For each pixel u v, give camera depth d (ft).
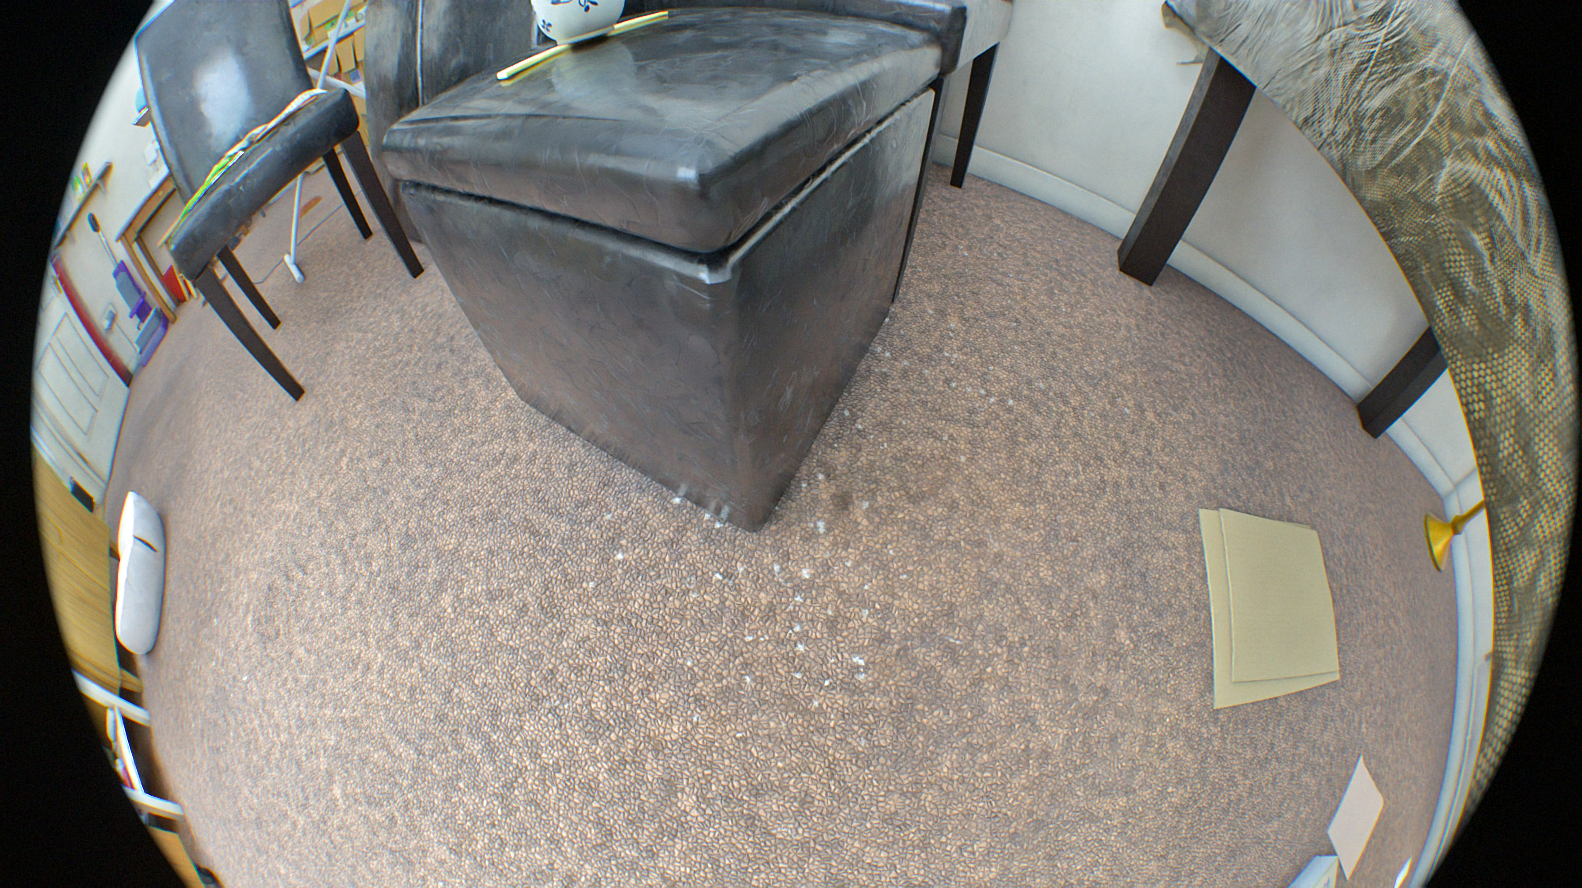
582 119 0.614
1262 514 1.762
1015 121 2.891
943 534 1.733
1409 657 1.012
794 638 1.507
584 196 0.659
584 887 0.929
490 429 1.907
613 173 0.600
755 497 1.402
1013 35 2.372
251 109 1.137
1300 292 2.303
